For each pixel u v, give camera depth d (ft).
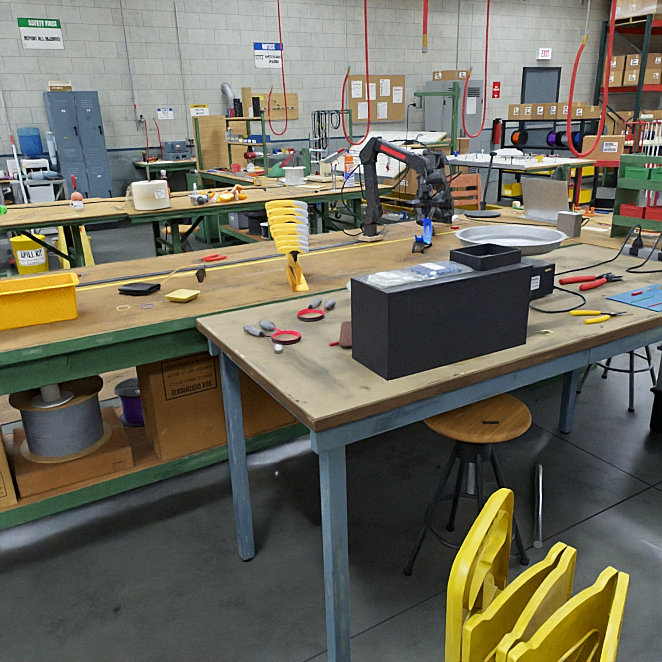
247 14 29.701
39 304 5.882
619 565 6.640
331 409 4.076
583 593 3.265
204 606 6.265
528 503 7.712
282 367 4.777
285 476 8.449
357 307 4.659
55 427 6.564
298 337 5.270
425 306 4.437
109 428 7.244
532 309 5.942
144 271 7.907
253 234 20.866
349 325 5.413
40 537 7.389
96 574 6.757
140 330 5.844
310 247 9.000
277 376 4.616
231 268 7.918
